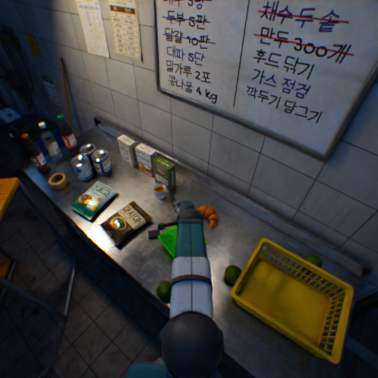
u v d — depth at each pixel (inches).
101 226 43.43
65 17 48.70
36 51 67.39
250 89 32.33
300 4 22.54
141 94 48.58
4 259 70.23
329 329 30.13
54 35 55.85
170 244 38.87
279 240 42.84
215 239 43.02
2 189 43.42
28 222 83.23
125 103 54.15
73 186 51.37
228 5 26.95
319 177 33.84
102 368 53.93
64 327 59.95
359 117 25.59
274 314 33.71
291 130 32.07
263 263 39.55
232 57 31.00
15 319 60.74
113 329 60.28
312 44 24.02
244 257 40.56
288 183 38.36
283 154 35.72
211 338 12.08
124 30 40.32
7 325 59.69
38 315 61.69
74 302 64.71
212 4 28.04
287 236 43.41
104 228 43.07
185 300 14.15
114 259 39.93
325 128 28.70
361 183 29.96
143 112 51.90
